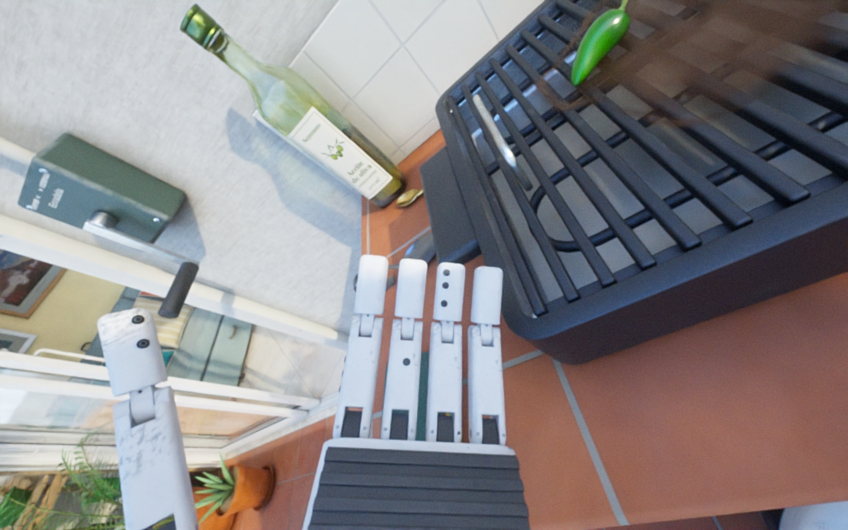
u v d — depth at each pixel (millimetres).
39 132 419
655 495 162
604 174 240
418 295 149
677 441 166
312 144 383
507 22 384
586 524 175
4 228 498
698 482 155
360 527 94
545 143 295
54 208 431
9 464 1534
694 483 155
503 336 258
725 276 128
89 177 414
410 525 97
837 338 146
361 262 148
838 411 137
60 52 358
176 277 485
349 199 577
